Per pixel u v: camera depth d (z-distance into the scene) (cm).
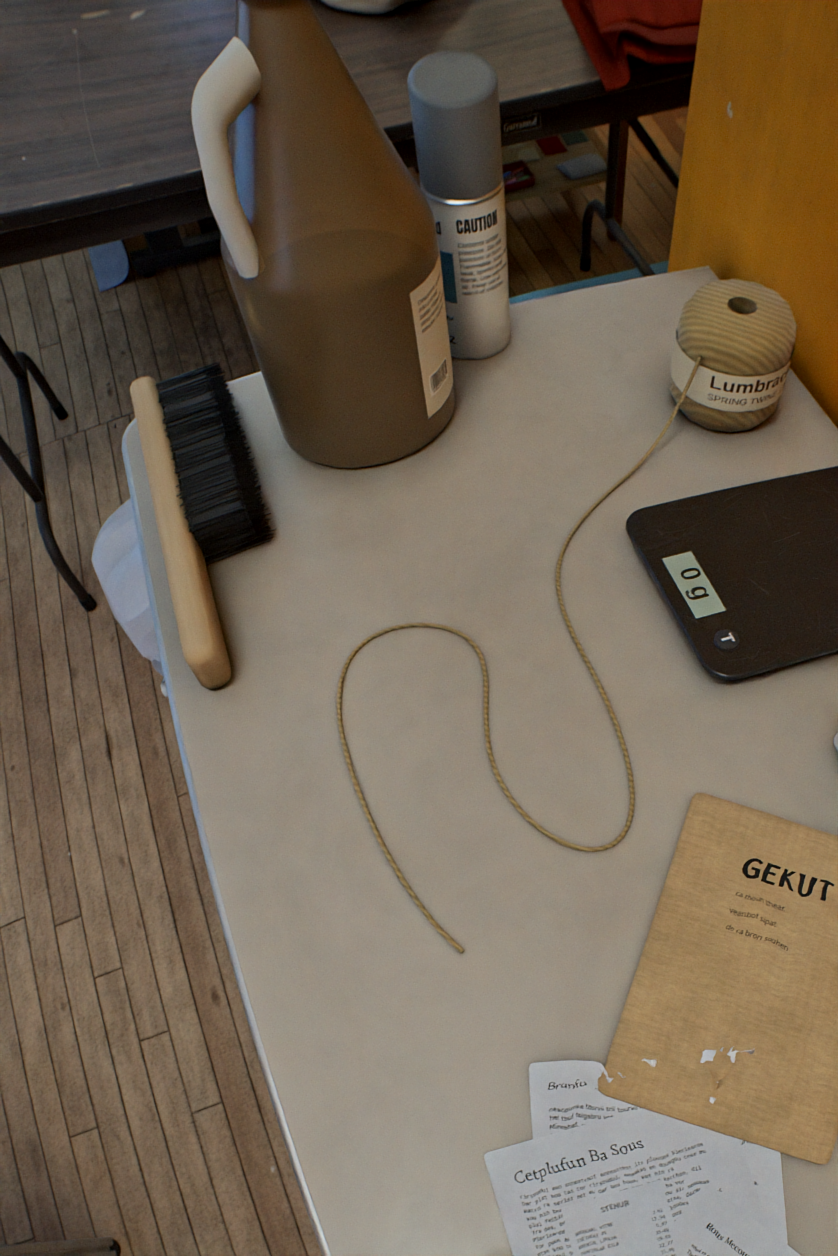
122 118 99.5
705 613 57.9
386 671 58.4
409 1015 51.8
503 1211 48.7
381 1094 50.5
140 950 142.6
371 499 63.0
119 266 194.1
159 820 149.4
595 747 56.8
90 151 97.6
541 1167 49.4
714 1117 49.7
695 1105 50.0
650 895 54.0
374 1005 52.0
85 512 170.8
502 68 103.7
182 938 143.3
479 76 49.4
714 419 63.5
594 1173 49.3
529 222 200.9
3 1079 135.9
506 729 57.2
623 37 100.1
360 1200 48.8
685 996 51.9
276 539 61.9
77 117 99.4
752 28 57.3
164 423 60.5
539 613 59.8
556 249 197.4
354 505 62.8
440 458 64.3
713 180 67.9
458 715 57.4
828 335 63.1
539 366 67.7
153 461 58.6
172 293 192.6
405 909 53.6
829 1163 49.6
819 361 65.8
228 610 60.0
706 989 52.0
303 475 63.8
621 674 58.5
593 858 54.7
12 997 140.0
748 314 56.6
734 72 60.4
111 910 144.6
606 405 66.3
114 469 174.4
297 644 59.1
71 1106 135.0
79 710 156.0
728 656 56.9
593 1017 51.9
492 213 55.6
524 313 69.9
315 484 63.5
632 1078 50.5
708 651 57.0
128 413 179.8
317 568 61.0
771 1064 50.5
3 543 168.7
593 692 58.0
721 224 69.6
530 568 61.0
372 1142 49.7
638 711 57.7
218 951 142.7
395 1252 48.0
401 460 64.2
